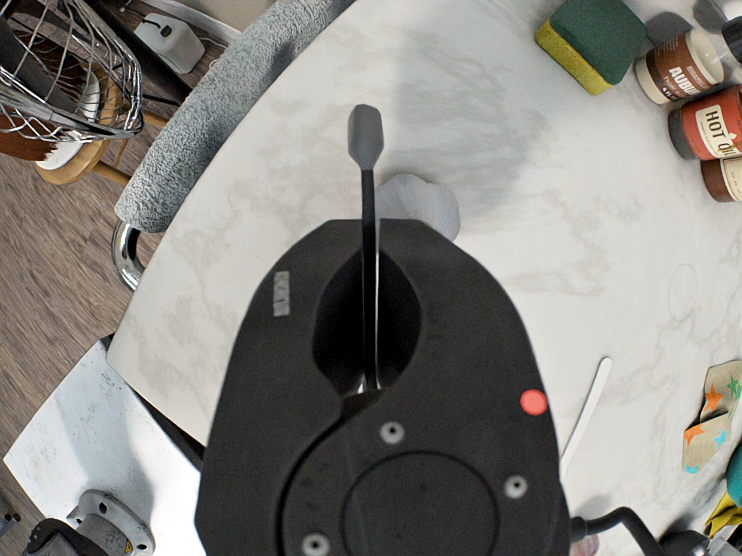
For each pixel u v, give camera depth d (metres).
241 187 0.192
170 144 0.223
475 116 0.196
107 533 0.209
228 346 0.201
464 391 0.061
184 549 0.254
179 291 0.196
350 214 0.198
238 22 0.798
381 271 0.105
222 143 0.296
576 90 0.197
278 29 0.222
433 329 0.072
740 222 0.220
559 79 0.195
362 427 0.055
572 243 0.208
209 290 0.197
